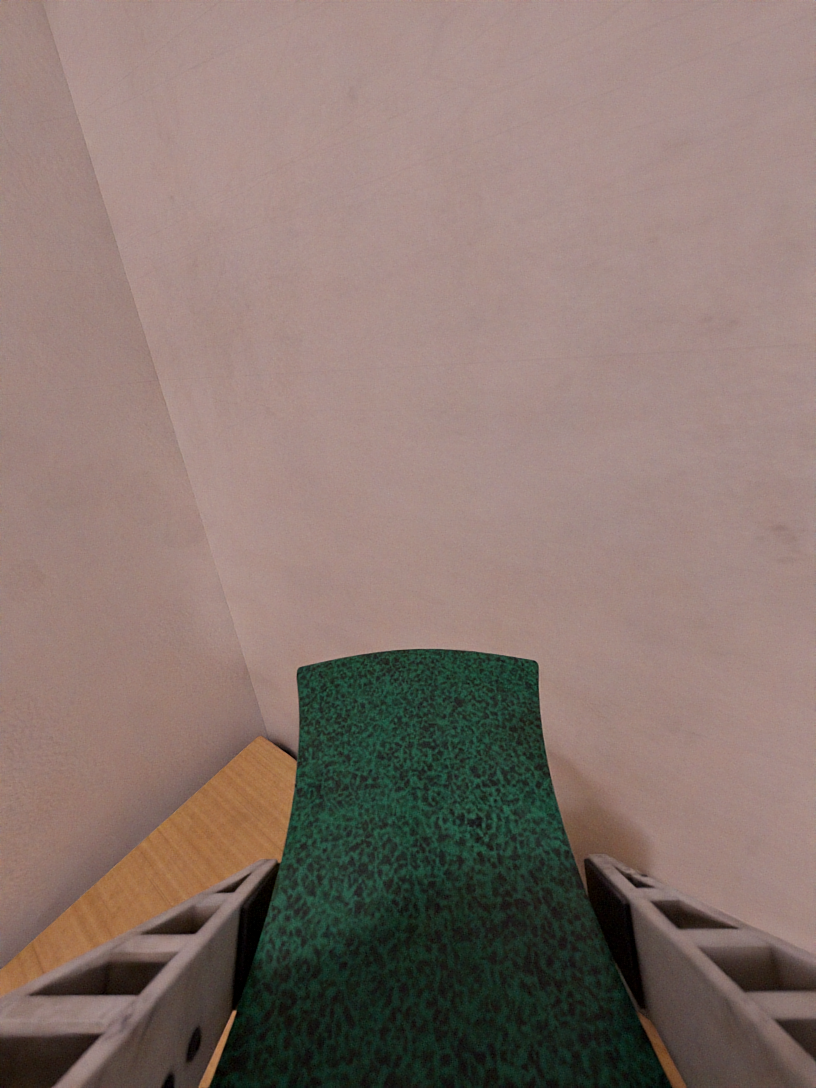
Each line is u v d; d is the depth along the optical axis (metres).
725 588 0.108
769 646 0.108
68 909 0.226
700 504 0.104
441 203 0.112
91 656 0.232
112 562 0.232
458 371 0.128
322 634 0.241
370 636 0.213
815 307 0.080
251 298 0.167
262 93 0.129
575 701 0.152
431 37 0.099
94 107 0.177
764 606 0.105
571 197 0.095
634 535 0.117
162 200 0.175
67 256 0.191
